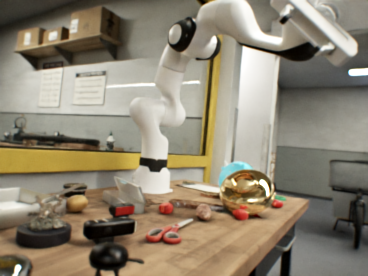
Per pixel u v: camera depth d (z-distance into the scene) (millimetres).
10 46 4042
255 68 3389
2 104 4047
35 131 3550
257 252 583
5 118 3973
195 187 1358
